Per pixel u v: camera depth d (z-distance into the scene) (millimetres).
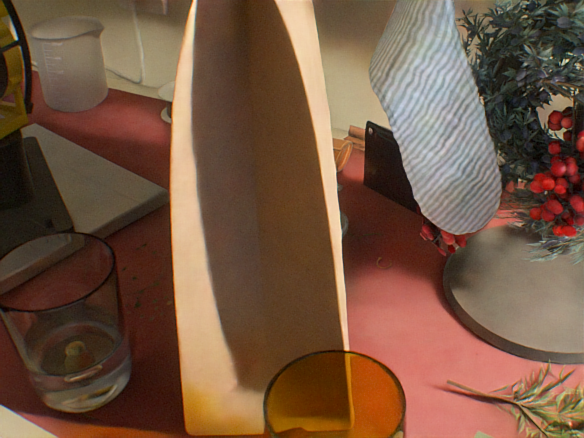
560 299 527
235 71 336
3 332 487
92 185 651
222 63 326
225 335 394
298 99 316
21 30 511
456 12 717
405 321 523
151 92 895
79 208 614
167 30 884
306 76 312
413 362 485
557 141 442
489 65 483
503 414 444
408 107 430
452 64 423
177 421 427
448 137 444
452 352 495
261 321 404
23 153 587
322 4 776
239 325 397
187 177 331
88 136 777
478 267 566
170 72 916
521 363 486
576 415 439
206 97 323
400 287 559
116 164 721
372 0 749
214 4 303
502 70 475
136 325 505
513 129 466
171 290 543
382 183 676
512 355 493
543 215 446
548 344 490
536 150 507
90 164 688
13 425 412
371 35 769
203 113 325
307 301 384
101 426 418
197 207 344
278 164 353
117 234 608
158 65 919
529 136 500
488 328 504
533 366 484
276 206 366
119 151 747
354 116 828
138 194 640
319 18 786
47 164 664
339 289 377
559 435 428
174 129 311
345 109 829
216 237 362
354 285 559
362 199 678
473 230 483
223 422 417
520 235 610
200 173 338
